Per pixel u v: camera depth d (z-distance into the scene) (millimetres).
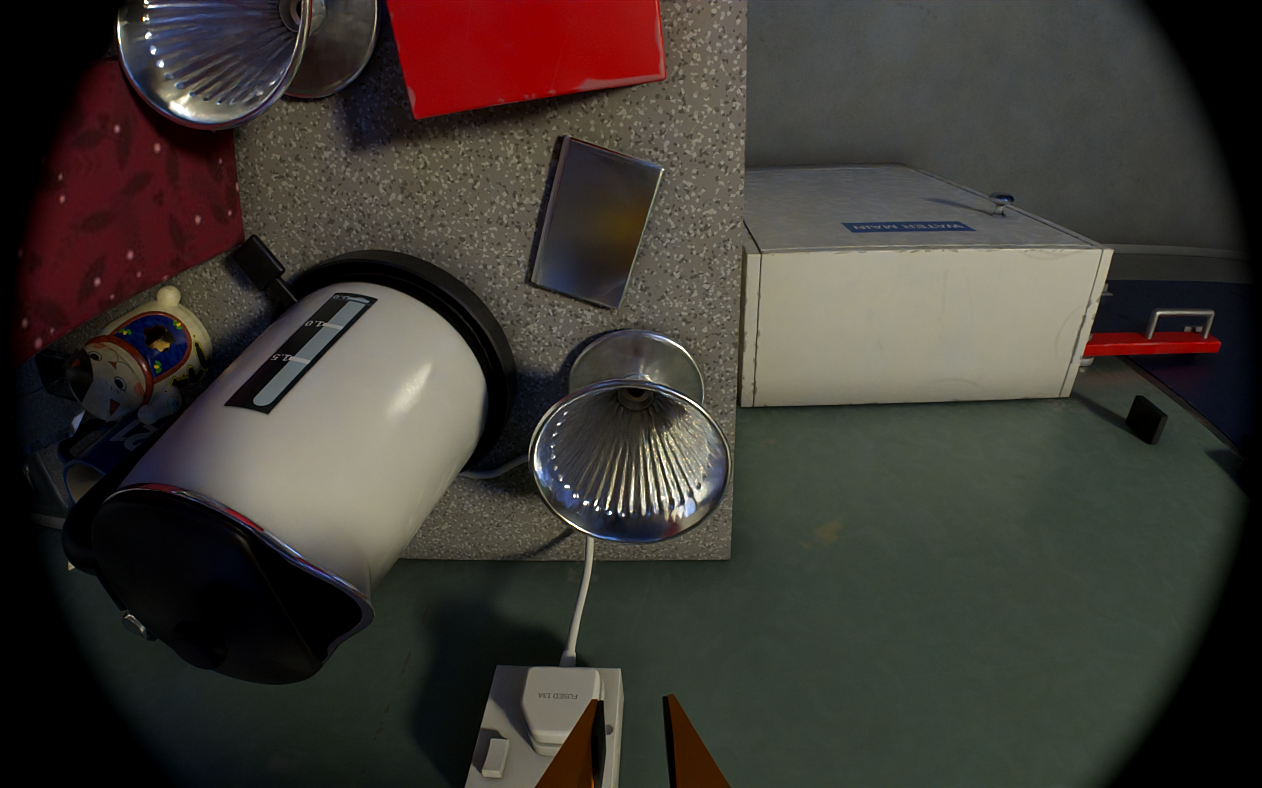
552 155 329
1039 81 1055
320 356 270
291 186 342
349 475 241
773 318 639
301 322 294
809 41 1056
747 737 346
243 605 203
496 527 476
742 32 293
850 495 547
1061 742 311
